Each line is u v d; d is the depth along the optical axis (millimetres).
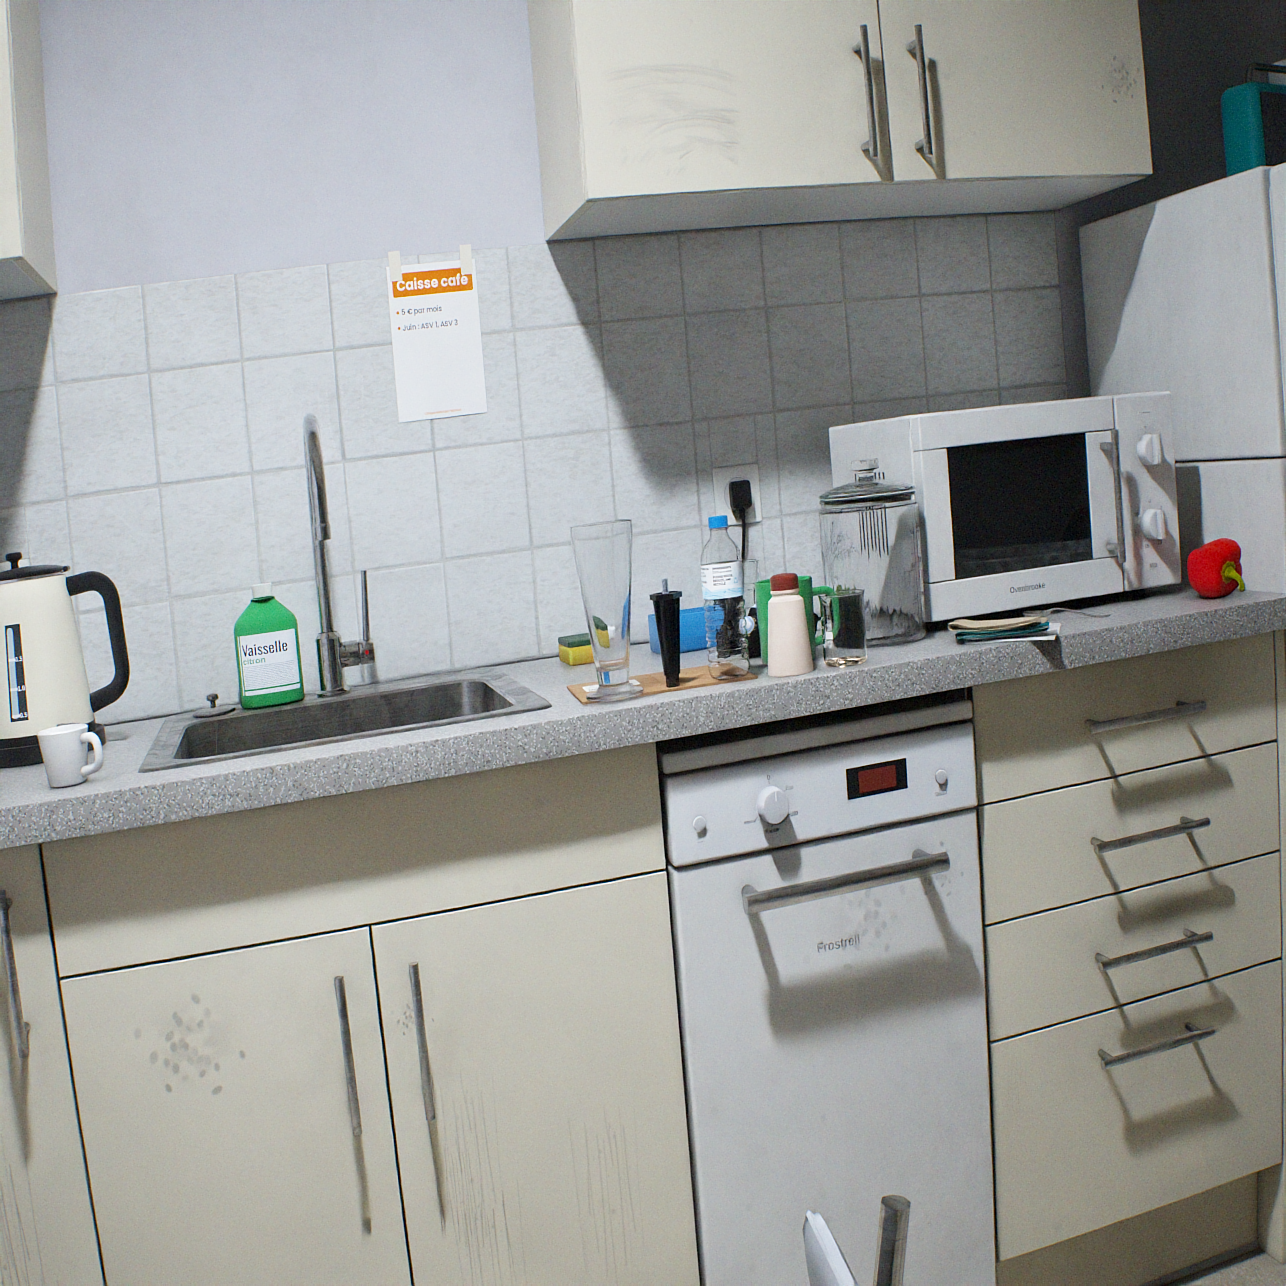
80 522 2175
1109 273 2490
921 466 2092
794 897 1820
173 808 1638
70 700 1923
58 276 2147
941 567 2108
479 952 1788
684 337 2421
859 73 2135
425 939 1769
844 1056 1920
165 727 2065
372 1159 1766
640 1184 1865
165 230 2187
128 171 2166
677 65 2058
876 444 2238
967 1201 1988
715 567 1861
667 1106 1869
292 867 1719
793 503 2492
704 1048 1865
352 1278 1768
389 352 2290
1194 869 2073
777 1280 1915
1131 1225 2162
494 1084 1804
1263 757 2096
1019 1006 2004
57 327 2146
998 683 1962
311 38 2229
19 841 1592
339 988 1700
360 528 2295
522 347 2348
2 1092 1638
